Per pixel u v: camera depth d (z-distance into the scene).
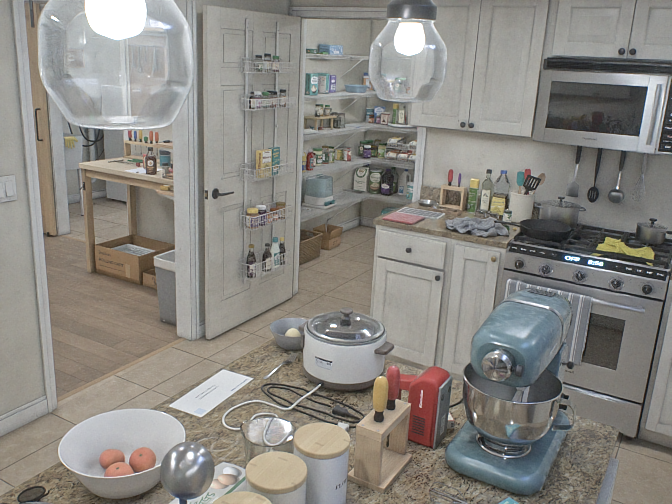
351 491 1.401
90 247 5.276
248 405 1.718
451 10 3.575
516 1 3.389
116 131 7.476
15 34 2.783
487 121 3.606
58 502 1.324
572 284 3.218
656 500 2.863
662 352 3.093
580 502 1.401
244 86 4.032
